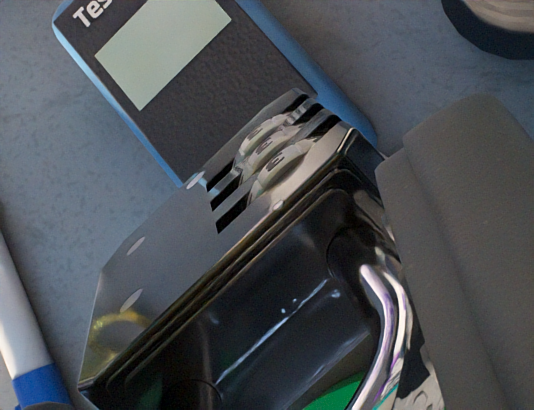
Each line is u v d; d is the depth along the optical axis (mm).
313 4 255
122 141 272
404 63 246
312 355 86
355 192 83
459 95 241
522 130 62
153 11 237
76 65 278
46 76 281
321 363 86
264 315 84
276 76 225
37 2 282
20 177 283
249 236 84
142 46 237
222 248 87
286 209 84
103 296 110
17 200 283
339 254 79
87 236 275
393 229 59
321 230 82
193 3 233
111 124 273
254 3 234
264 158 101
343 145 84
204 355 84
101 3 243
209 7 232
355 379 228
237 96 228
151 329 85
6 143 285
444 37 243
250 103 227
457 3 225
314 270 83
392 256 74
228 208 97
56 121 279
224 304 83
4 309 268
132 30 239
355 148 84
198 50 232
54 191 279
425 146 64
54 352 277
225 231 91
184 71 234
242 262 83
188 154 232
